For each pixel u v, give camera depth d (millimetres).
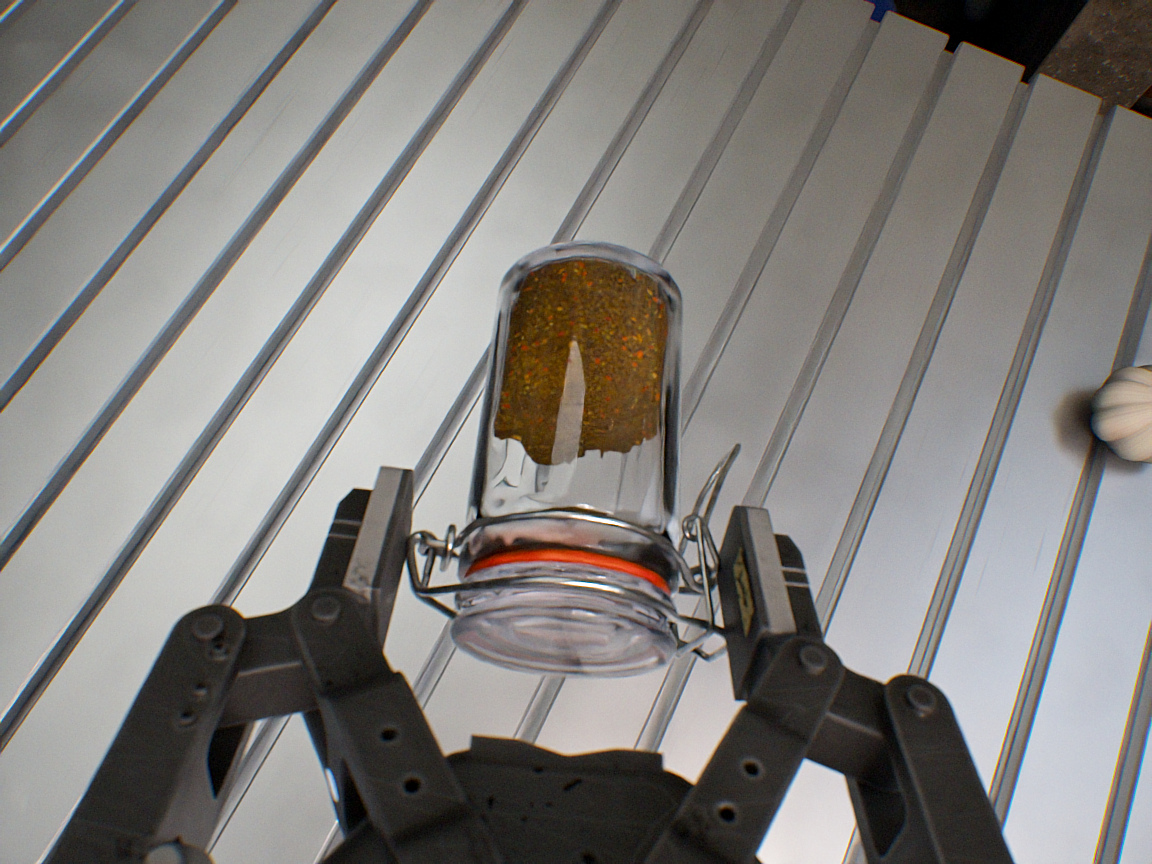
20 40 557
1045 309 534
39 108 539
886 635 454
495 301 510
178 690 139
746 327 514
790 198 563
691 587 206
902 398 517
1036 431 501
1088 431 503
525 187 540
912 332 520
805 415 496
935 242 543
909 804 143
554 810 132
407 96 559
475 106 560
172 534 451
